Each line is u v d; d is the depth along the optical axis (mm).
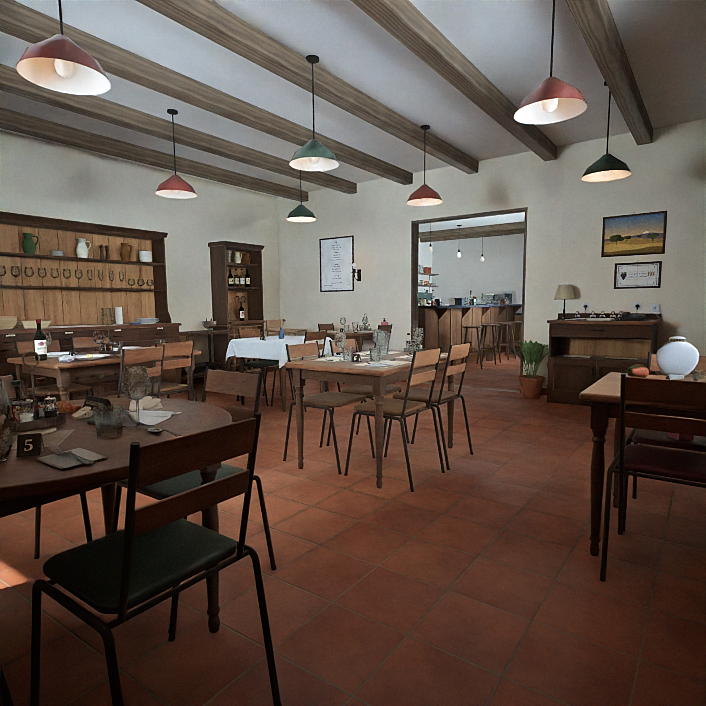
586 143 5712
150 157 5835
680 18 3285
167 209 6833
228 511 2800
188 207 7101
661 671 1577
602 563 2082
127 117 4603
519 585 2047
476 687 1511
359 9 3123
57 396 5333
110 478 1223
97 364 3654
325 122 5031
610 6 3135
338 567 2195
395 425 4733
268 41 3402
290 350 3646
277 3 3055
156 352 3575
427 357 3163
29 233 5316
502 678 1547
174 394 6496
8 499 1124
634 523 2613
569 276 5936
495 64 3857
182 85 3966
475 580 2085
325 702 1459
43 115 4824
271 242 8457
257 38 3321
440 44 3382
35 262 5528
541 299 6143
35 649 1339
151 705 1458
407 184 7031
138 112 4686
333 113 4797
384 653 1658
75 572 1278
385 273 7399
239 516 2732
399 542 2418
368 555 2297
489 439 4222
